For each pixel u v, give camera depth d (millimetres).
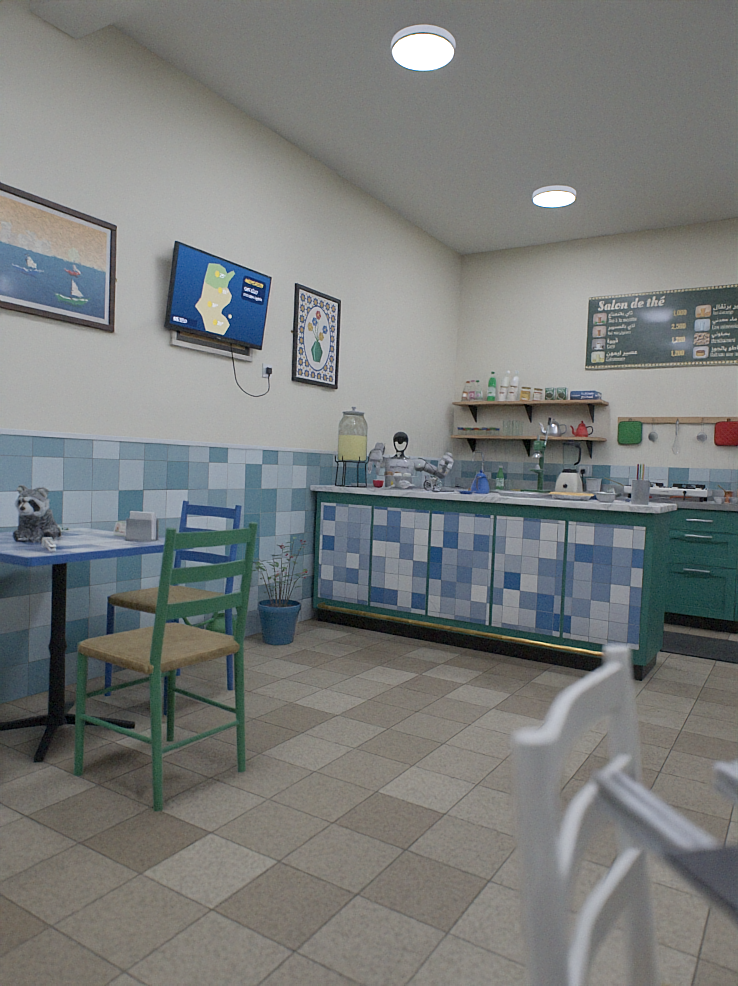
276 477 4426
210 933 1586
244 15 3129
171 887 1750
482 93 3698
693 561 4957
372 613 4407
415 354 5870
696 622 5025
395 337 5576
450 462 4806
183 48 3400
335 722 2910
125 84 3319
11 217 2877
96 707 2972
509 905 1733
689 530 4968
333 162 4619
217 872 1821
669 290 5550
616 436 5797
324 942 1572
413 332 5819
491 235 5932
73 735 2668
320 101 3847
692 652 4274
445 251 6229
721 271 5369
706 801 2333
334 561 4644
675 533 5016
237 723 2402
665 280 5580
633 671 3690
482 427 6210
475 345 6443
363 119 4028
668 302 5555
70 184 3107
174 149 3589
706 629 4992
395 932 1615
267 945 1555
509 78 3546
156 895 1716
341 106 3891
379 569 4462
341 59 3439
